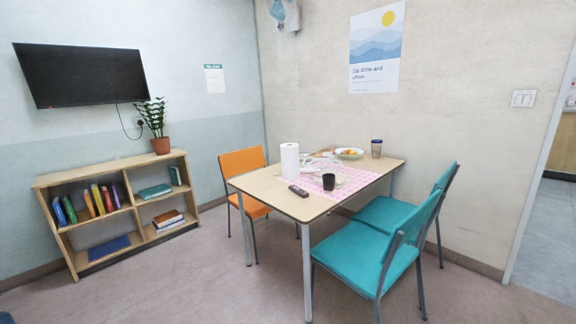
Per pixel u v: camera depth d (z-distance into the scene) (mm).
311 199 1240
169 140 2086
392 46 1634
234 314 1412
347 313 1372
